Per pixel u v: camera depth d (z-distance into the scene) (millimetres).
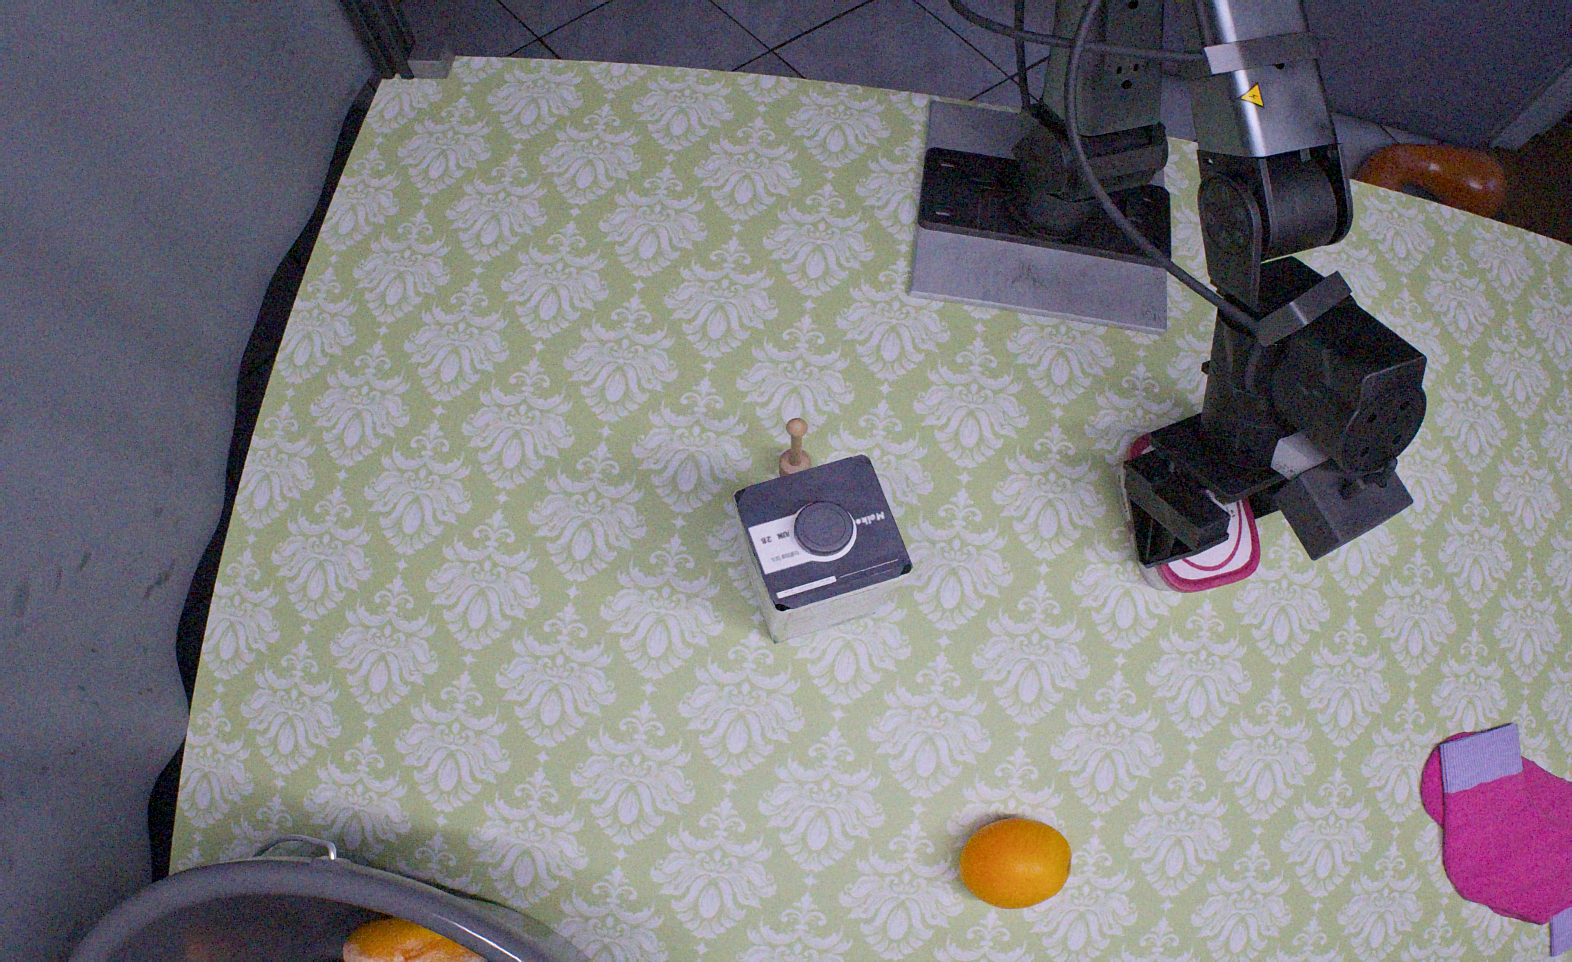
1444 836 621
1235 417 537
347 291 744
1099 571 687
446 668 670
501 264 749
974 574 687
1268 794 644
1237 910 622
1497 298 749
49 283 479
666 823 643
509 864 635
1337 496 495
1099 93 562
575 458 709
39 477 486
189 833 634
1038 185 662
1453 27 1425
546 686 667
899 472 706
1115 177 618
